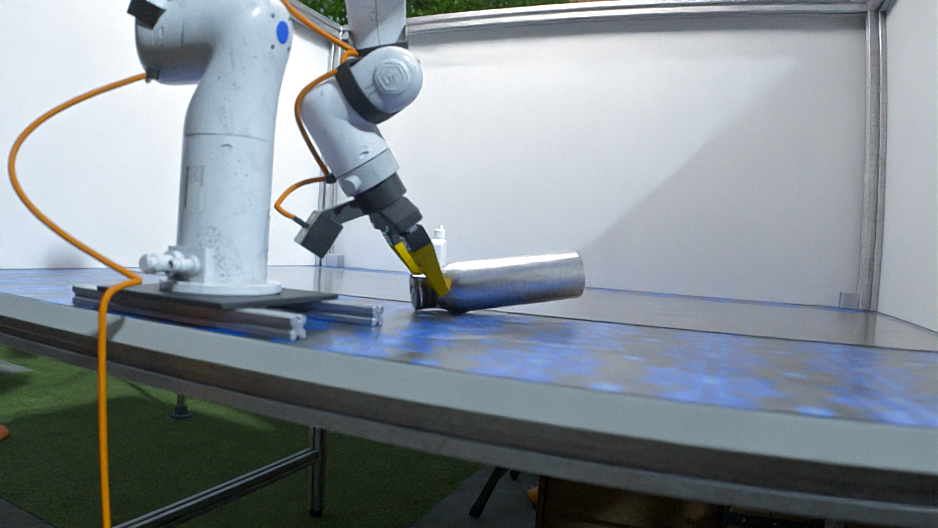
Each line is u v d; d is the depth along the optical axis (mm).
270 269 1509
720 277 1461
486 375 437
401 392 463
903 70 1129
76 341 637
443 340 580
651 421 391
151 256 572
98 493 1861
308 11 1685
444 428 470
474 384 440
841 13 1318
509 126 1670
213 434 2581
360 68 700
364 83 699
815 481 367
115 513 1748
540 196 1639
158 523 1308
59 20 1060
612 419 401
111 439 2373
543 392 420
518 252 1665
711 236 1469
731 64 1440
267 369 514
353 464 2388
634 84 1536
